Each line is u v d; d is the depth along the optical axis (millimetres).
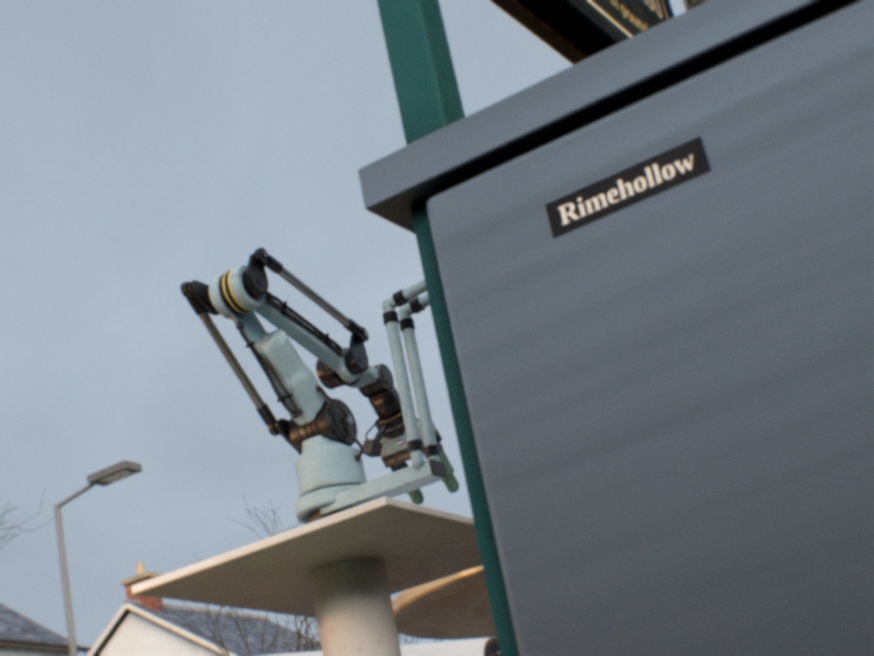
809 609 749
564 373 856
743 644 763
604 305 852
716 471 793
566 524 833
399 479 2192
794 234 800
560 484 841
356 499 2224
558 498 840
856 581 739
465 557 2332
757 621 762
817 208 796
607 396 838
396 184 953
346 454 2289
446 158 937
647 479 813
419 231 960
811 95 812
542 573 834
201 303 2274
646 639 792
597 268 860
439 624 2773
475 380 886
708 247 825
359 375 2452
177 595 2234
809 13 837
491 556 879
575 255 869
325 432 2302
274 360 2285
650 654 789
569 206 878
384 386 2510
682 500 800
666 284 834
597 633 808
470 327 897
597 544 820
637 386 829
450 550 2273
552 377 859
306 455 2290
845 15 811
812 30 820
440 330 935
